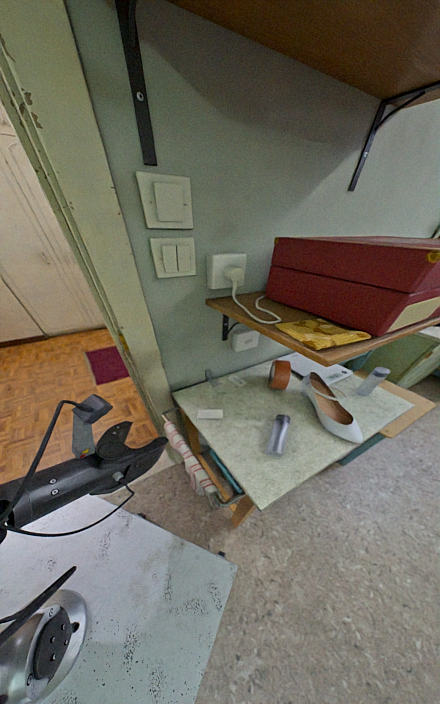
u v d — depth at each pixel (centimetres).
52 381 169.1
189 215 37.0
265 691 59.4
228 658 63.7
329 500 100.6
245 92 30.6
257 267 52.5
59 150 25.5
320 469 47.5
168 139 30.1
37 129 23.9
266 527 91.2
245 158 36.1
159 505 97.4
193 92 28.3
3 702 10.8
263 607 72.3
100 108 25.6
